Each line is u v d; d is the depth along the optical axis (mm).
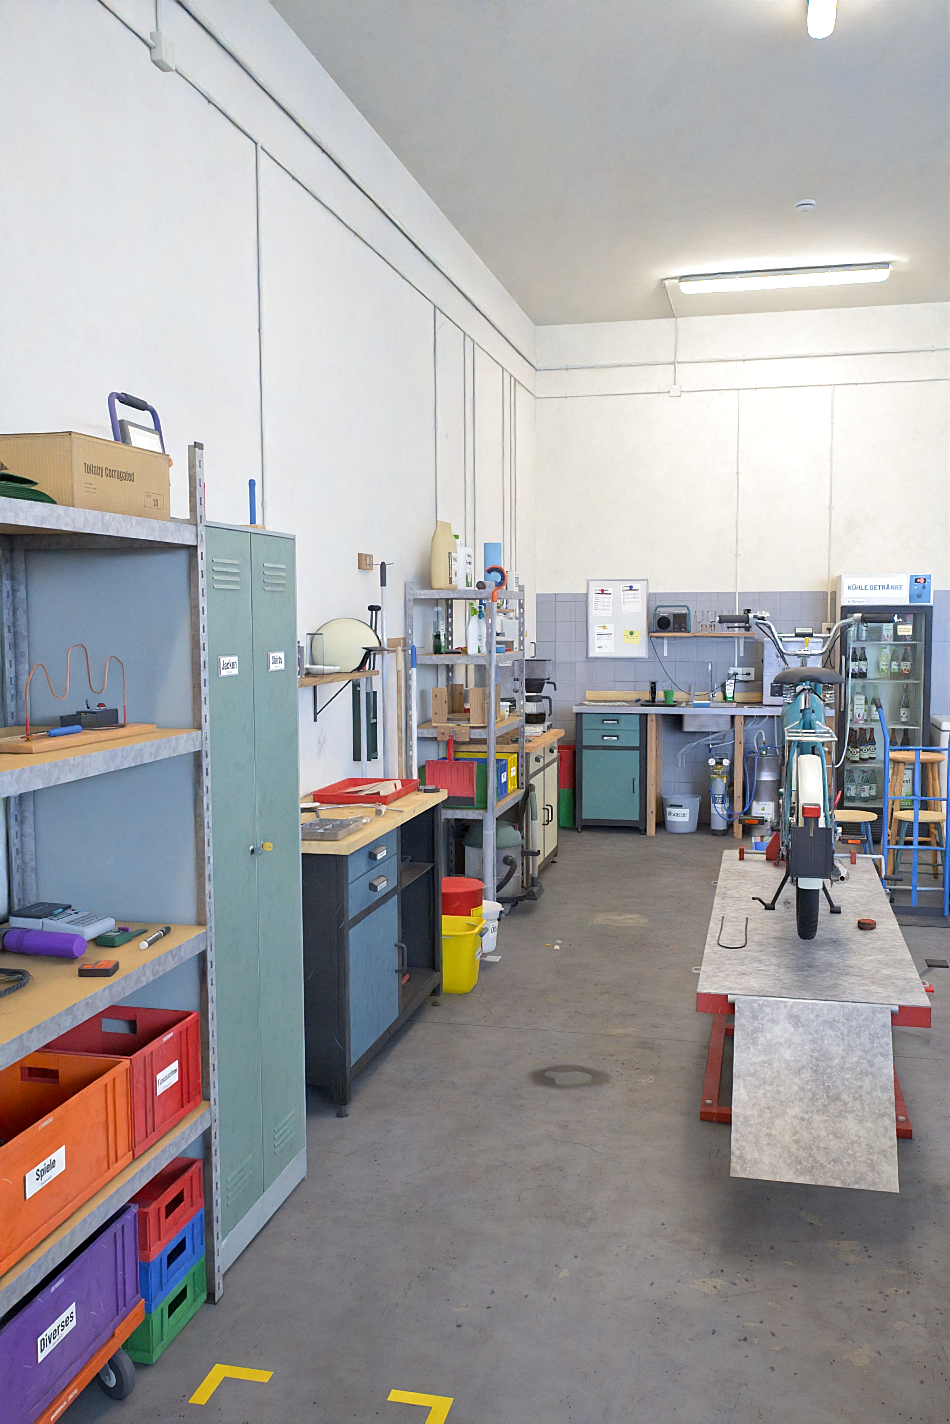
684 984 5235
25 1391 2147
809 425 8841
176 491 3701
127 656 2788
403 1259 3018
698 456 9036
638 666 9261
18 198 2909
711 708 8511
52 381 3056
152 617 2766
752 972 3531
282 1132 3271
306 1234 3141
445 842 6853
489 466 7790
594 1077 4191
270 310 4372
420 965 5003
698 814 9248
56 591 2816
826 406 8804
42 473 2305
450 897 5391
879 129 5493
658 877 7349
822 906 4317
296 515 4638
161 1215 2626
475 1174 3473
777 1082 3165
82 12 3165
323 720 4949
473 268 7304
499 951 5759
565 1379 2542
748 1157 3071
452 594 5948
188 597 2742
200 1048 2826
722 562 9058
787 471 8902
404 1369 2578
